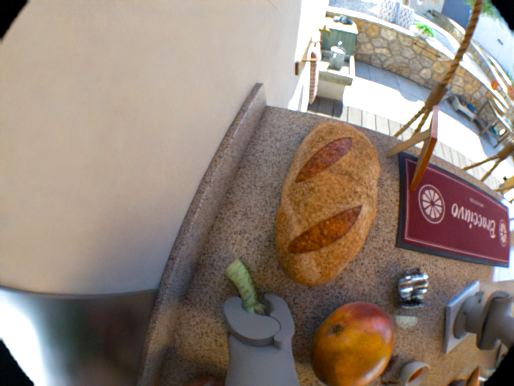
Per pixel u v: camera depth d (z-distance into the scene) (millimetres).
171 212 222
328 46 1485
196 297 265
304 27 630
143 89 126
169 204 214
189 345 228
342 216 201
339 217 201
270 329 136
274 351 113
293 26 471
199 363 211
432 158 296
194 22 138
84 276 99
